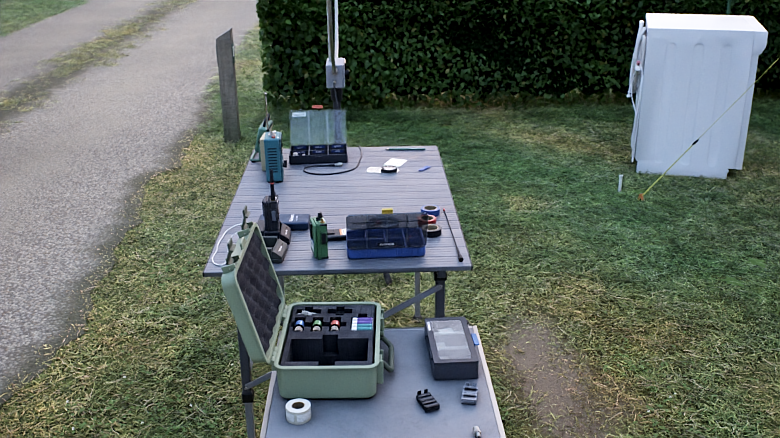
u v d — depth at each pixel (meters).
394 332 2.112
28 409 2.858
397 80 6.360
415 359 1.990
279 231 2.319
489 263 3.909
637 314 3.445
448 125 6.205
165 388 2.969
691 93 4.887
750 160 5.317
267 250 2.205
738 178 5.022
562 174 5.126
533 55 6.383
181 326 3.395
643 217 4.414
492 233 4.253
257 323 1.805
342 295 3.637
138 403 2.889
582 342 3.242
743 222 4.370
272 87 6.420
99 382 3.015
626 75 6.480
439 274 2.213
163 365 3.098
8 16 11.801
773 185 4.863
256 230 1.998
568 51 6.386
